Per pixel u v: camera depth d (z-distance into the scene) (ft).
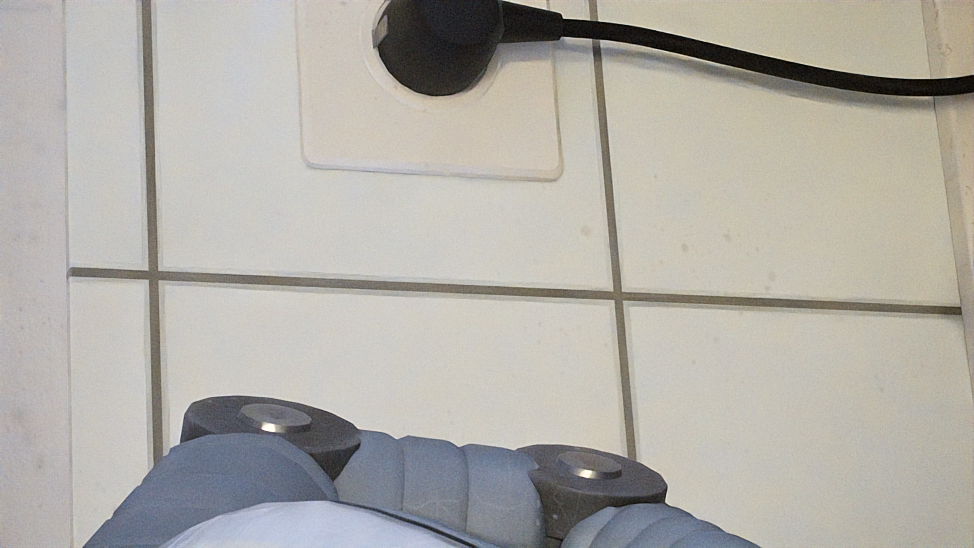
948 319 2.784
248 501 0.526
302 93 2.590
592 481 0.595
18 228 2.481
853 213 2.787
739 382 2.671
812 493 2.657
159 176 2.524
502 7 2.593
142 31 2.568
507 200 2.647
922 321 2.772
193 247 2.512
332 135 2.580
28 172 2.503
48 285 2.473
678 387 2.644
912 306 2.774
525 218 2.647
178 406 2.454
